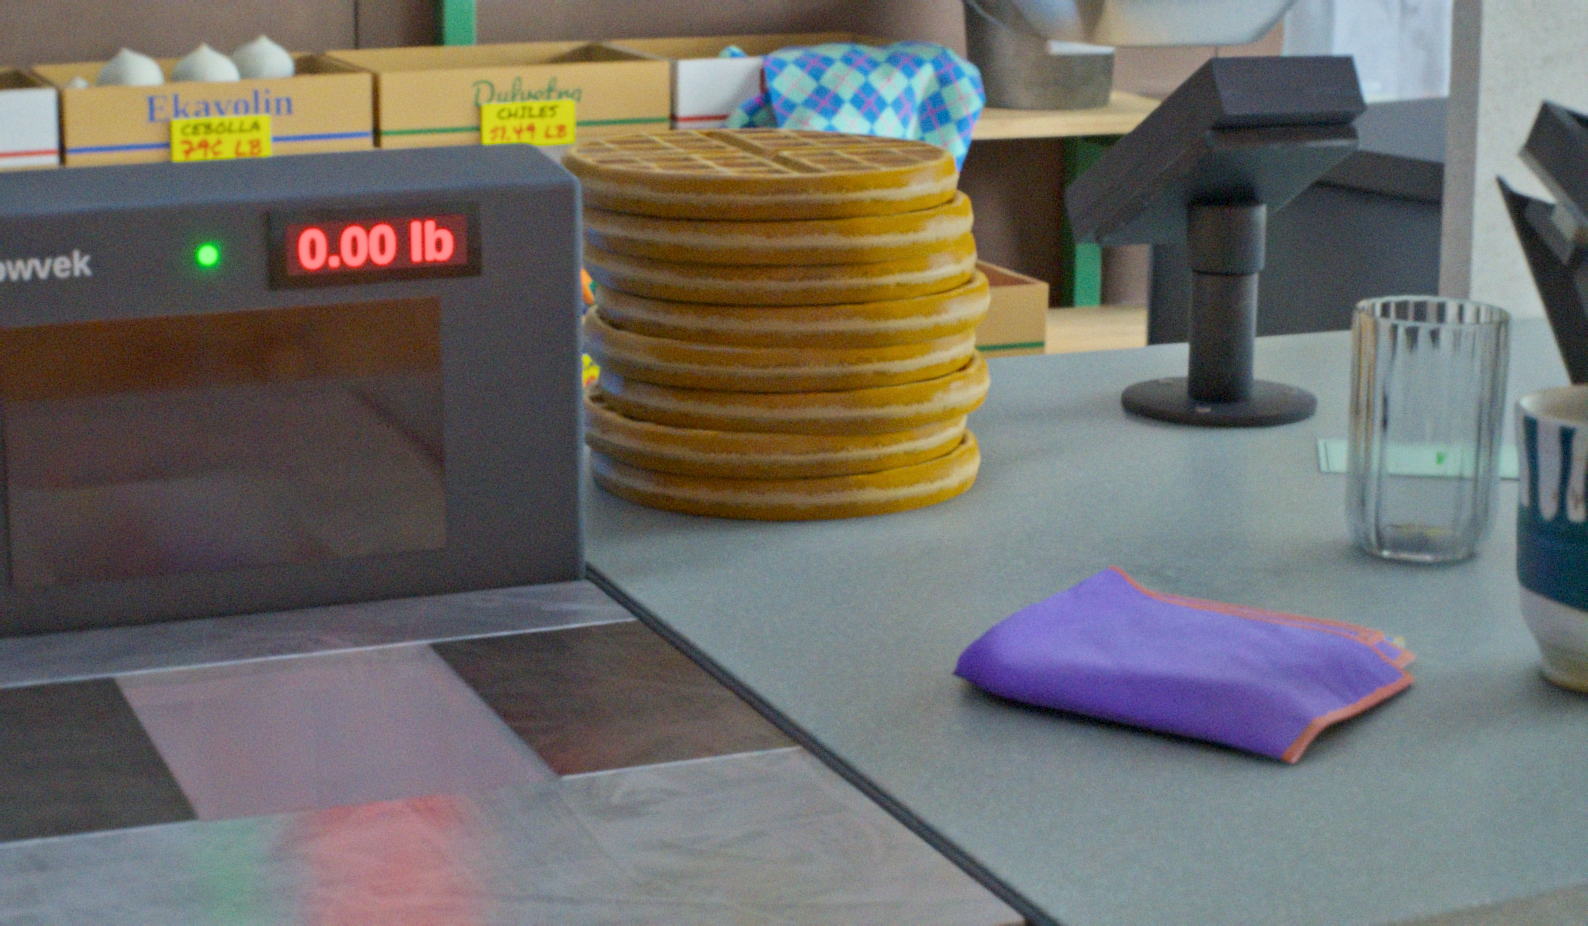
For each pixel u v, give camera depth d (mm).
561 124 3334
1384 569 1176
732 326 1232
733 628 1092
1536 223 972
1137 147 1450
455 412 1121
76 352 1058
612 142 1329
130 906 814
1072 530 1235
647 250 1233
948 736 971
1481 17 1690
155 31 3453
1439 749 957
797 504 1244
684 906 821
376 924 805
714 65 3395
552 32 3646
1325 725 957
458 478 1128
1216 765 942
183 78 3226
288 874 841
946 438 1283
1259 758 949
